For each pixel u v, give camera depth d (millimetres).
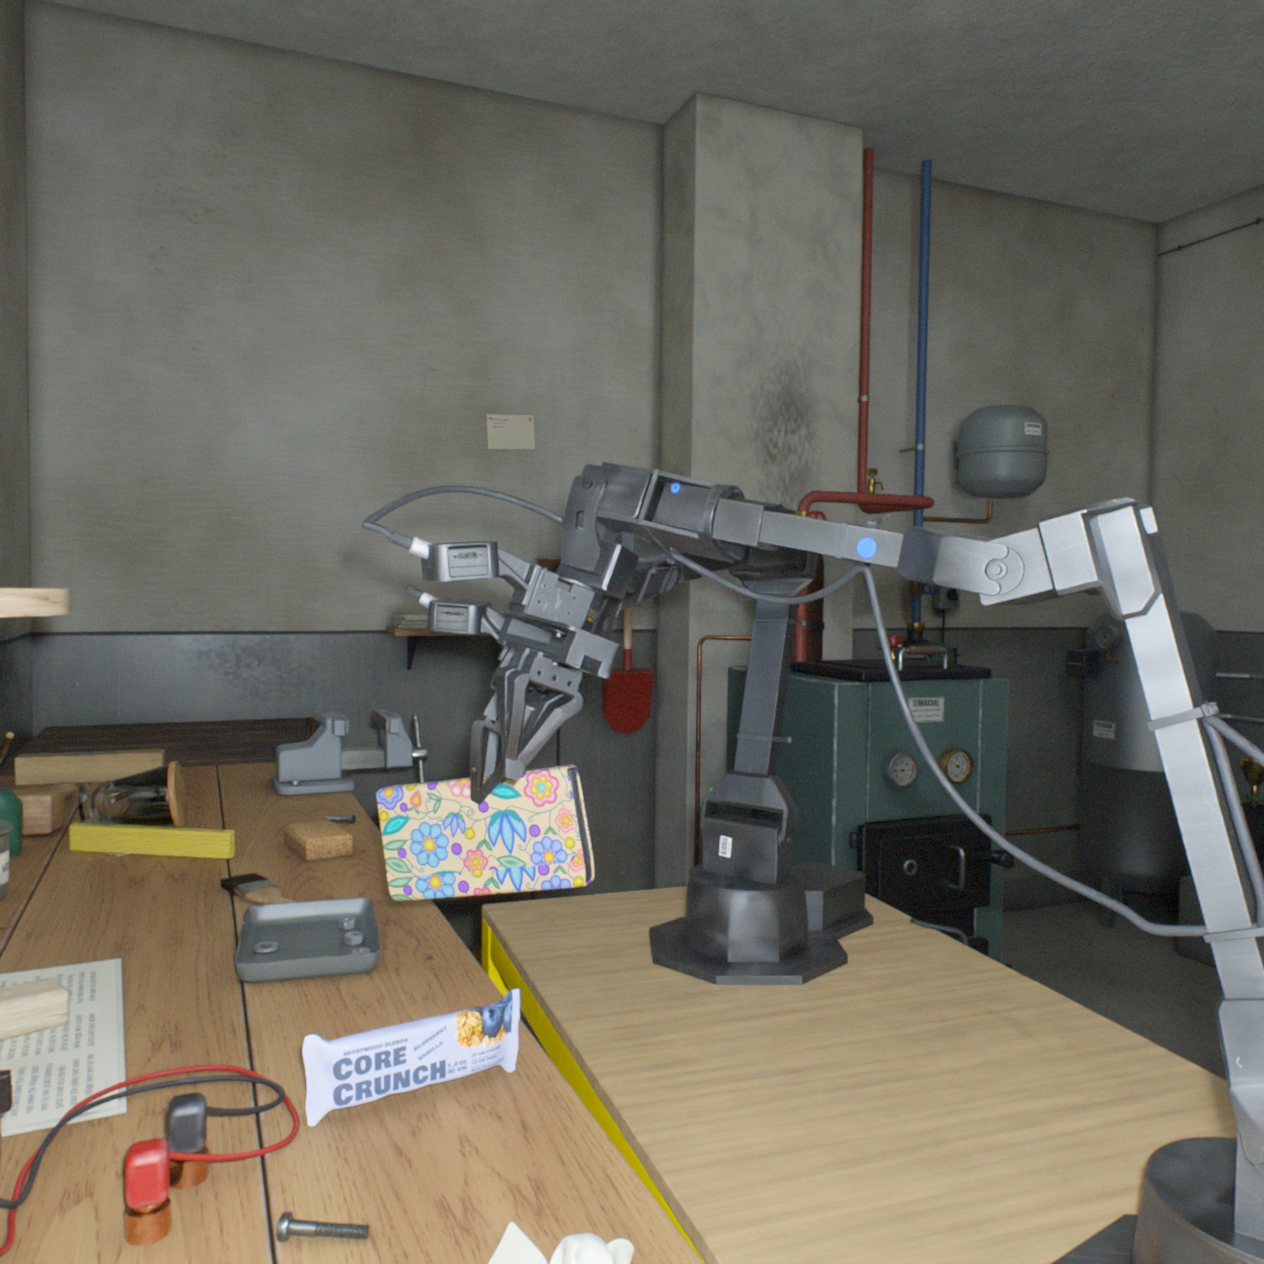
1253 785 3499
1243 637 3870
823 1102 790
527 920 1214
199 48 2828
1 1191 620
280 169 2921
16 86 2545
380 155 3023
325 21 2767
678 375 3259
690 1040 896
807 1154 717
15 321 2511
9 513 2415
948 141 3461
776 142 3241
